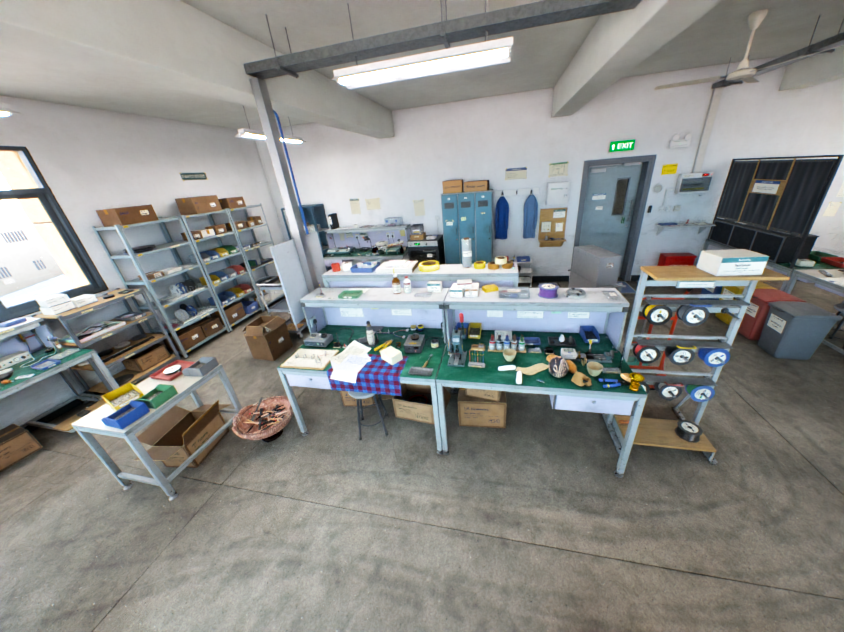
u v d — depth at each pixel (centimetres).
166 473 244.6
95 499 227.7
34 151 302.4
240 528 199.8
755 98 404.4
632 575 160.2
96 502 225.4
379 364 230.3
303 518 202.6
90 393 344.9
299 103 274.5
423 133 511.0
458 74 348.4
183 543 193.8
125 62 151.5
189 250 459.2
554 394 192.2
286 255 260.7
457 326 266.3
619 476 210.6
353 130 418.6
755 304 336.9
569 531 182.2
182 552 188.8
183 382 240.0
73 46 131.3
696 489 198.4
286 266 260.9
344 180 575.7
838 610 140.8
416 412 269.9
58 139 319.1
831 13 264.1
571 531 182.1
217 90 206.0
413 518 196.9
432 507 202.4
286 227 595.2
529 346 236.2
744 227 410.4
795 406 253.8
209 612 160.4
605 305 208.4
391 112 504.7
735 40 313.0
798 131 409.4
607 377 194.9
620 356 214.4
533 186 510.5
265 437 249.7
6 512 223.2
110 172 363.2
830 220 443.9
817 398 259.6
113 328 335.6
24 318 284.9
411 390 304.2
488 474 221.1
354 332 282.8
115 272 370.0
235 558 183.5
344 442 259.5
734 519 180.2
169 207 430.0
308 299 263.2
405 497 210.3
